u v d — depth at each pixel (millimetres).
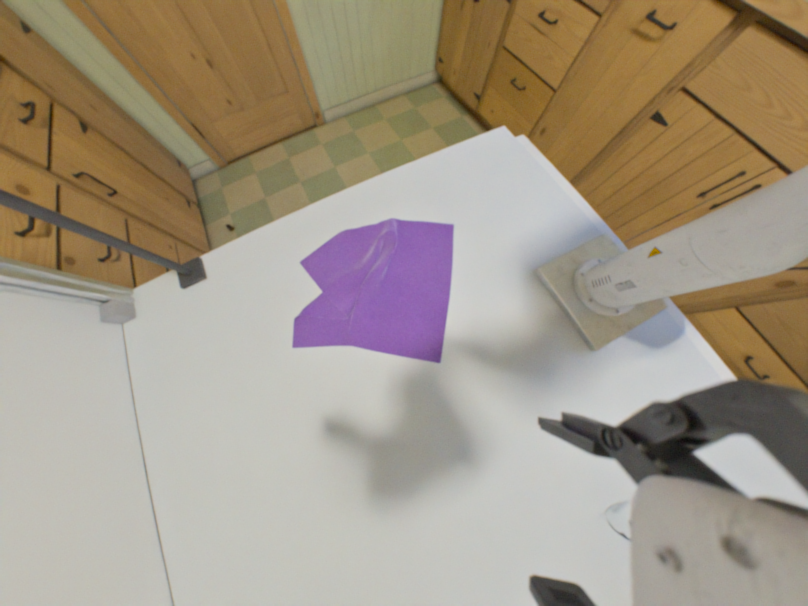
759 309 718
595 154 959
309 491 322
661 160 777
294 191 1447
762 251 180
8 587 190
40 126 623
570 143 1030
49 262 512
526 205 440
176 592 292
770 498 55
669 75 664
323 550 302
